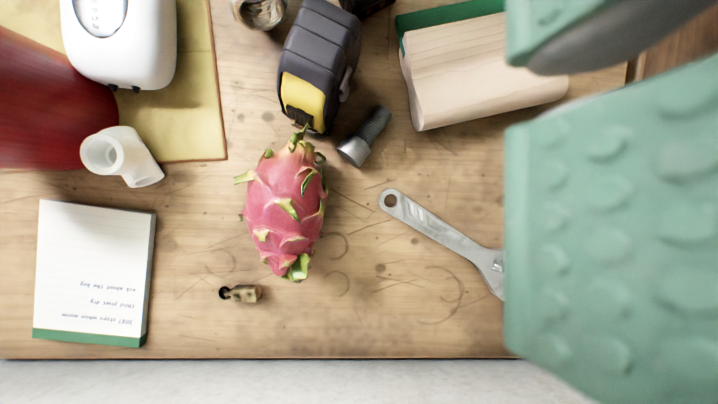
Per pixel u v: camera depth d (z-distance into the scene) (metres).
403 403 0.240
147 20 0.200
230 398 0.235
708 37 0.296
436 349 0.287
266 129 0.250
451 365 0.294
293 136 0.188
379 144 0.260
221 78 0.242
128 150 0.206
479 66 0.233
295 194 0.193
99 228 0.240
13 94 0.162
